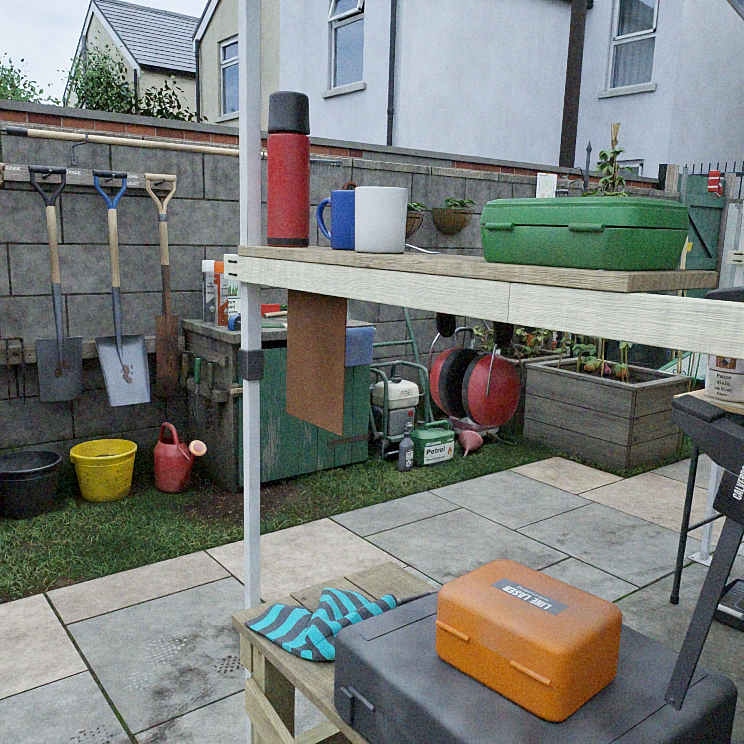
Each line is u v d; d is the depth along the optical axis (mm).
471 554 2758
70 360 3149
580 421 3932
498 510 3205
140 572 2538
